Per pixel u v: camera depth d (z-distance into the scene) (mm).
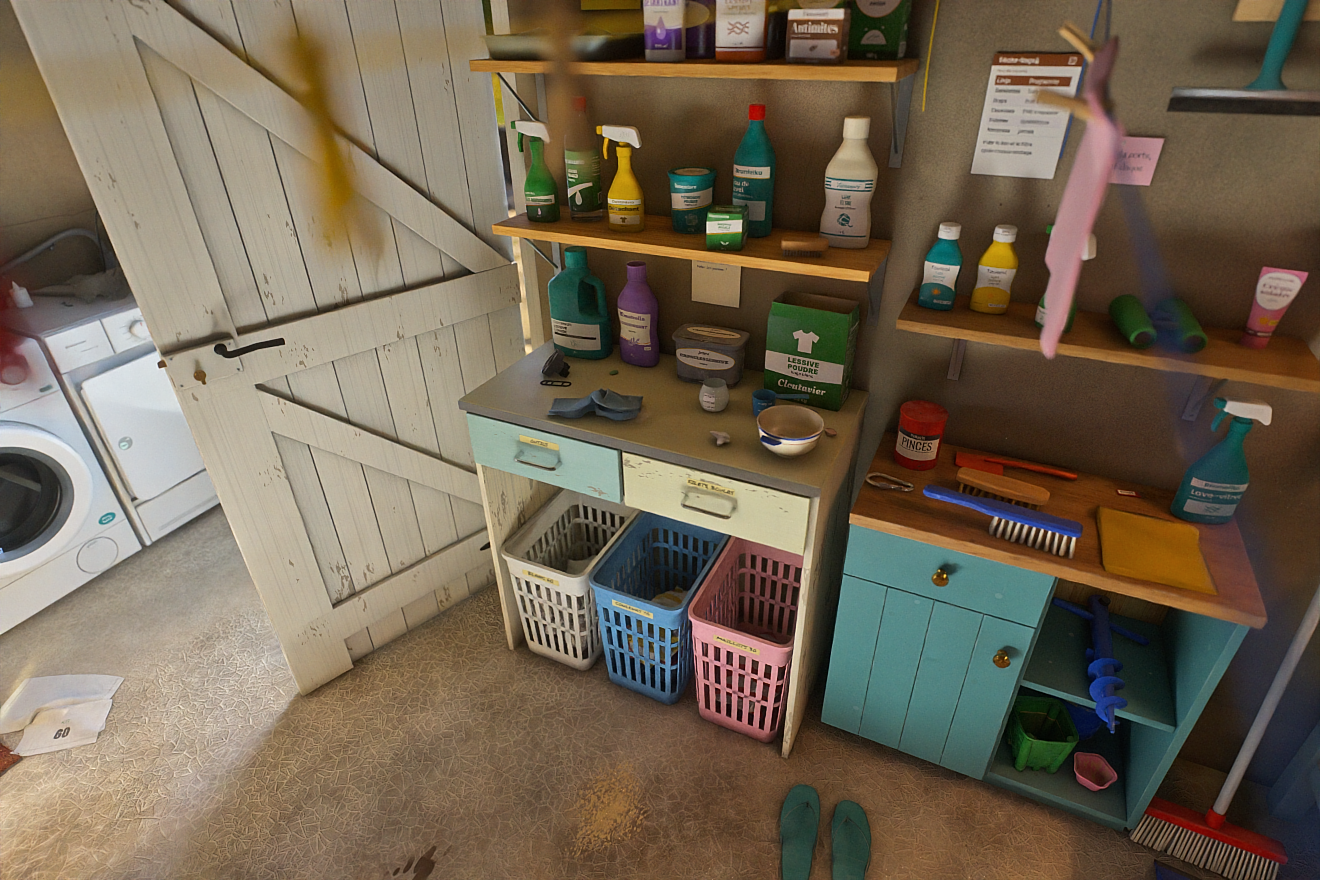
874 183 1429
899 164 1466
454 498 2186
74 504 2304
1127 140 1284
